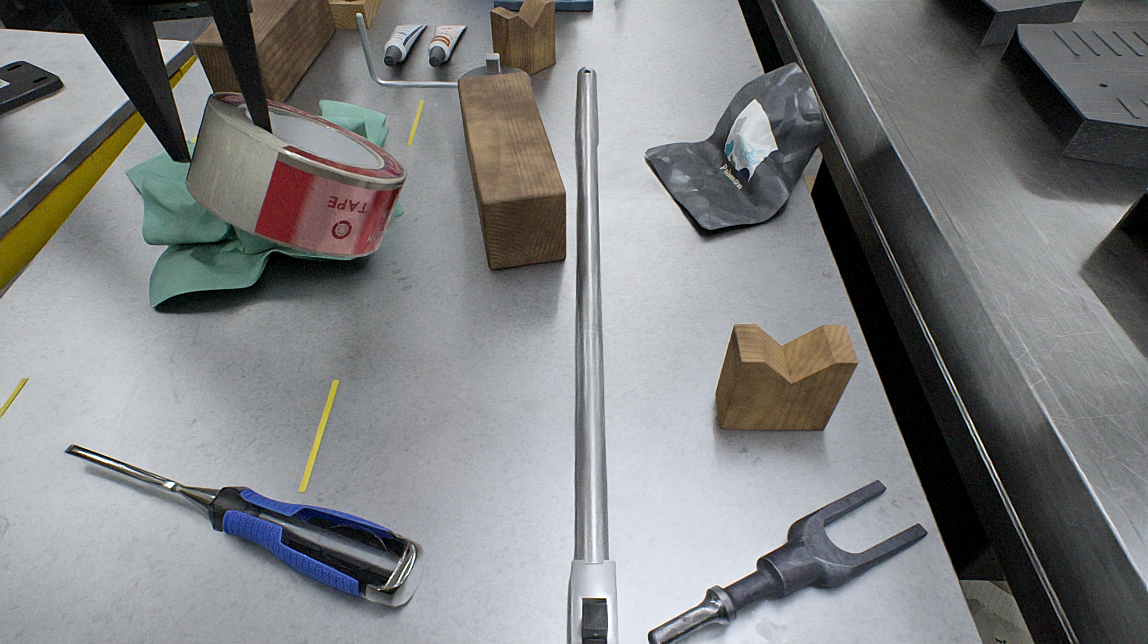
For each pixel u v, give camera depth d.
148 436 0.439
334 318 0.510
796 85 0.597
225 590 0.372
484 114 0.575
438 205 0.603
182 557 0.385
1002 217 0.576
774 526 0.397
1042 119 0.681
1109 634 0.325
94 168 0.695
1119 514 0.328
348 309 0.516
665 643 0.332
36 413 0.451
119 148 0.726
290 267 0.548
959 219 0.574
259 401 0.458
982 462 0.423
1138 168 0.623
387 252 0.560
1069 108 0.694
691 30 0.842
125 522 0.399
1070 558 0.350
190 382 0.469
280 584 0.374
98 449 0.433
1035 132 0.665
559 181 0.511
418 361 0.481
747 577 0.359
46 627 0.360
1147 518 0.392
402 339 0.496
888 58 0.769
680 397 0.460
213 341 0.494
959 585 0.375
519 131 0.557
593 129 0.651
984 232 0.563
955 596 0.371
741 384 0.405
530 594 0.370
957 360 0.450
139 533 0.394
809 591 0.372
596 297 0.500
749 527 0.397
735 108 0.629
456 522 0.398
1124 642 0.317
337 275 0.542
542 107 0.718
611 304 0.520
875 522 0.399
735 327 0.407
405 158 0.653
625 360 0.482
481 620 0.361
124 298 0.524
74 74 0.764
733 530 0.395
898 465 0.425
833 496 0.410
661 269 0.547
